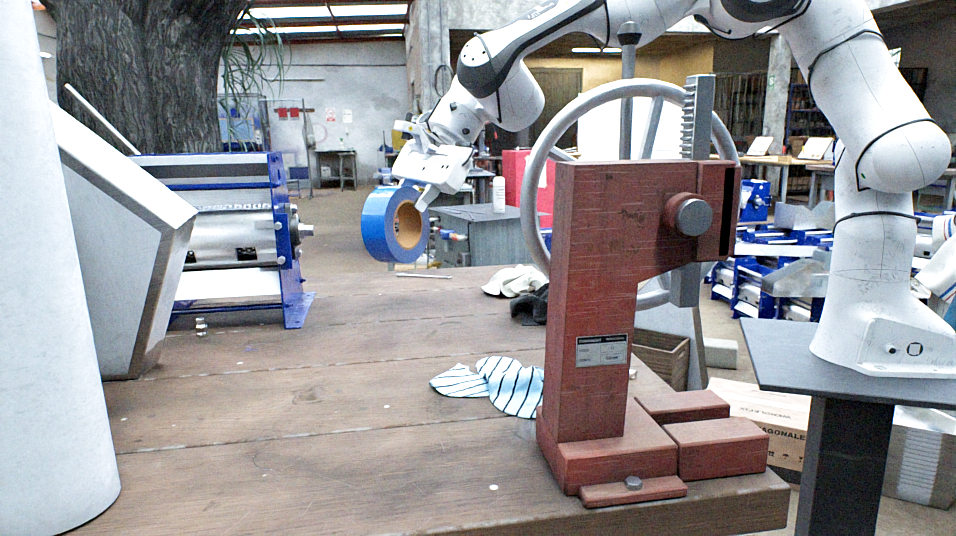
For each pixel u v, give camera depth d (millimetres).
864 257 916
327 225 8210
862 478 993
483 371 1004
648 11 900
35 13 8741
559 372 667
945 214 3455
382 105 13877
